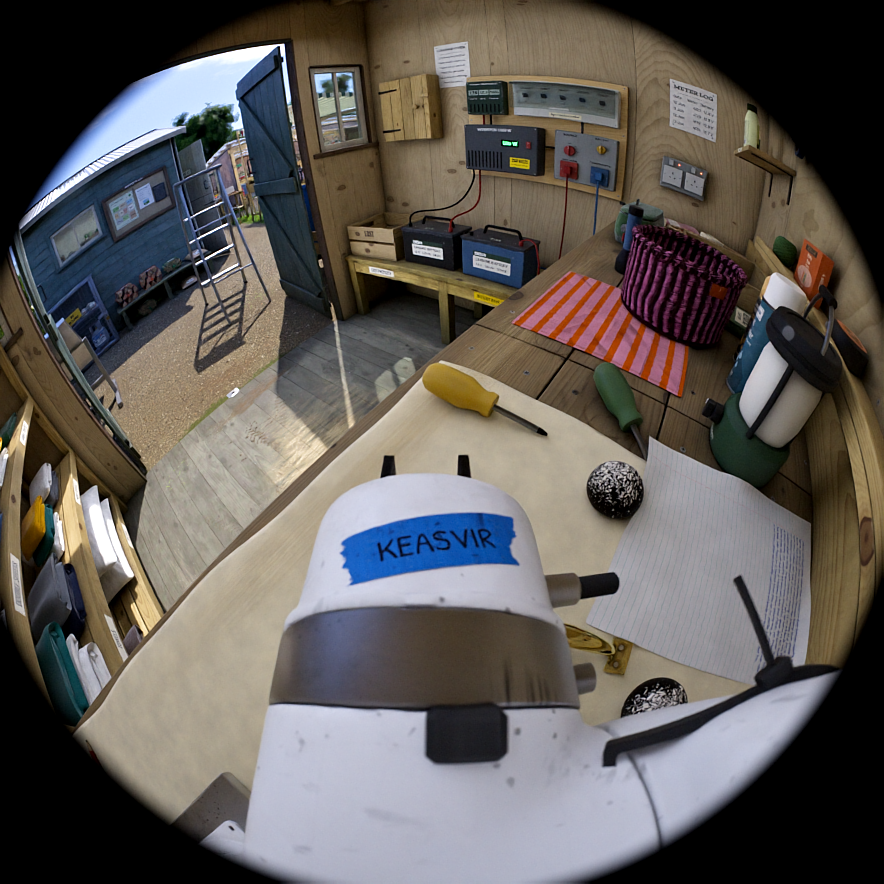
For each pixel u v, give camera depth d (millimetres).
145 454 1604
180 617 239
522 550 95
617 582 98
